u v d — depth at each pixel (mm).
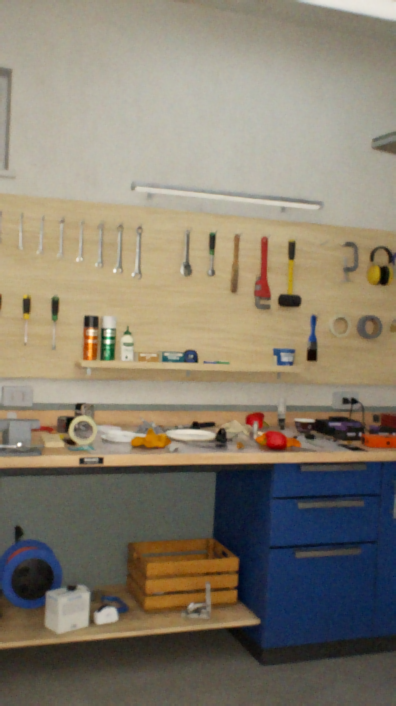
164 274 3613
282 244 3803
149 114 3575
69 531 3576
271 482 3209
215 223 3680
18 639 2951
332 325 3883
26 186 3414
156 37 3563
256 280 3746
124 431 3312
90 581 3624
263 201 3611
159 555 3730
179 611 3308
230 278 3724
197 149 3663
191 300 3665
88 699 2935
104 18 3479
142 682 3090
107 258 3519
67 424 3395
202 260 3671
